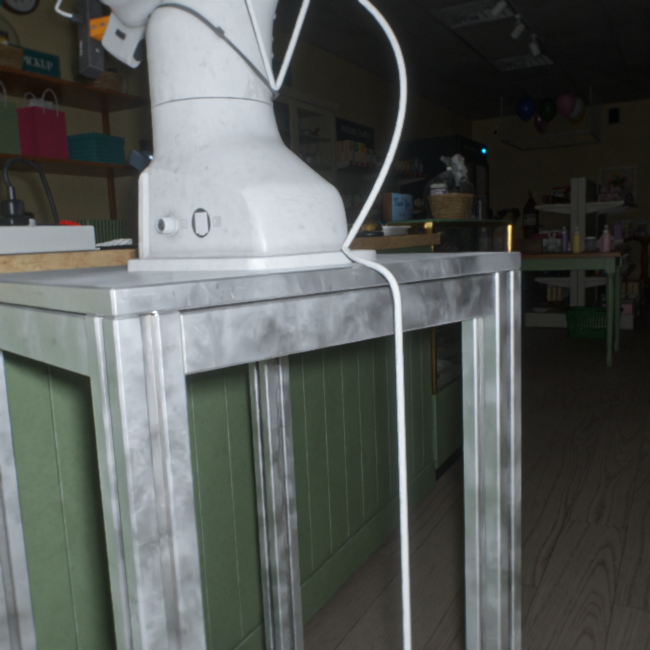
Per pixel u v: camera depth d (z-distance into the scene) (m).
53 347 0.417
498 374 0.588
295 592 0.913
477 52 6.338
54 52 3.460
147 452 0.357
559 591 1.654
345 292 0.455
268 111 0.573
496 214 10.312
